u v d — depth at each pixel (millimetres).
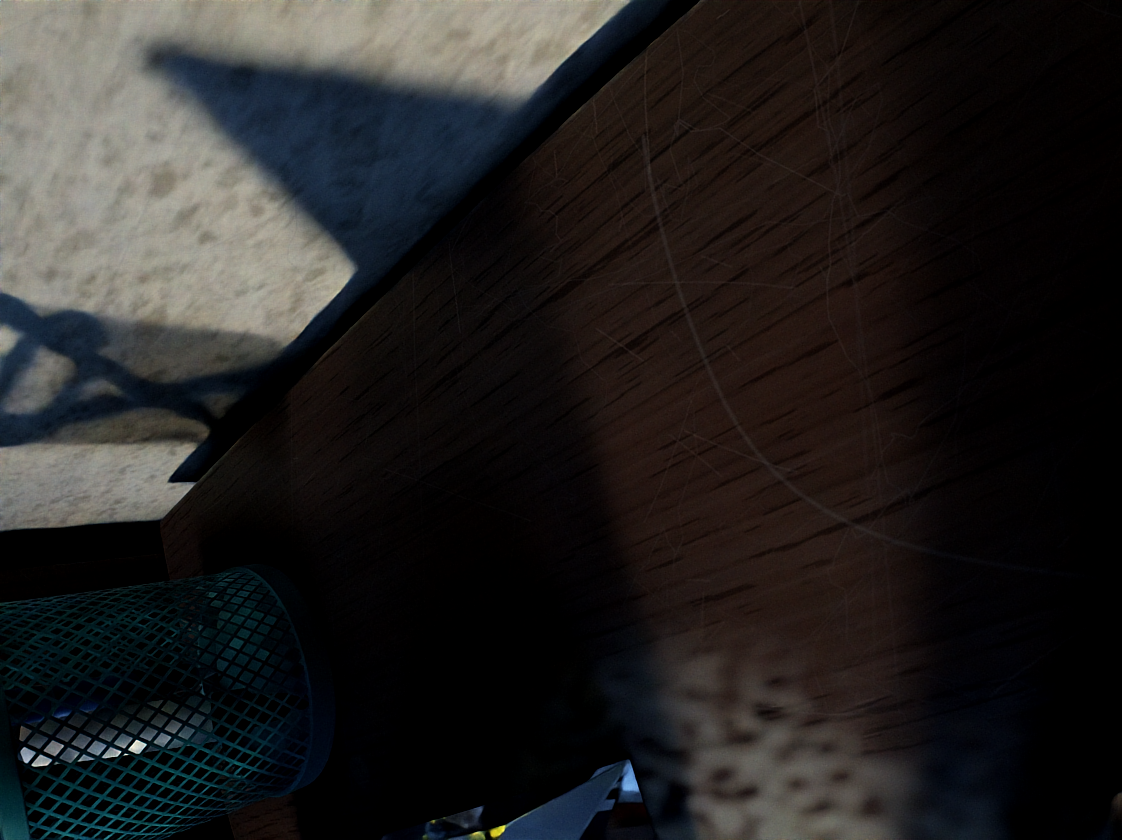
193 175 148
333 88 141
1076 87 88
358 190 175
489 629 162
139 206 149
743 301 123
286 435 220
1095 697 87
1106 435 87
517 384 157
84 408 218
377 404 190
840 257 112
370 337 192
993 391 97
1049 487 92
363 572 193
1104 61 85
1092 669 87
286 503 219
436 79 150
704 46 128
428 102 156
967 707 98
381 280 218
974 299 99
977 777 96
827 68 113
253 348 226
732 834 122
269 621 220
